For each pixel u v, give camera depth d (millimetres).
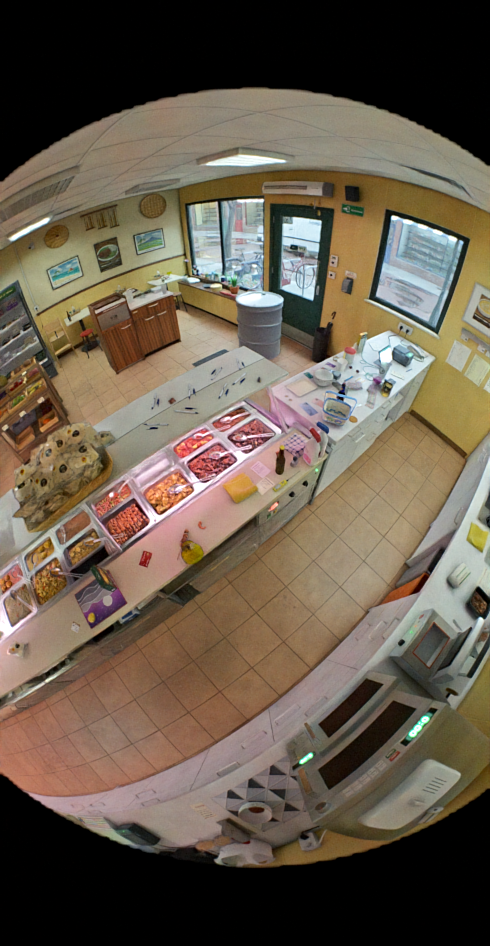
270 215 2530
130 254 3656
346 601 1942
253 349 3495
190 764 1037
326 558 2148
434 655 883
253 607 1942
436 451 2766
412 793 215
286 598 1977
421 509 2365
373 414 1965
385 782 278
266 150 979
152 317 3309
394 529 2265
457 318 1866
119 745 1210
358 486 2519
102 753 1126
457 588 1116
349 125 327
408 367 2180
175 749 1260
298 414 1802
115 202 2579
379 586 1991
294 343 3940
